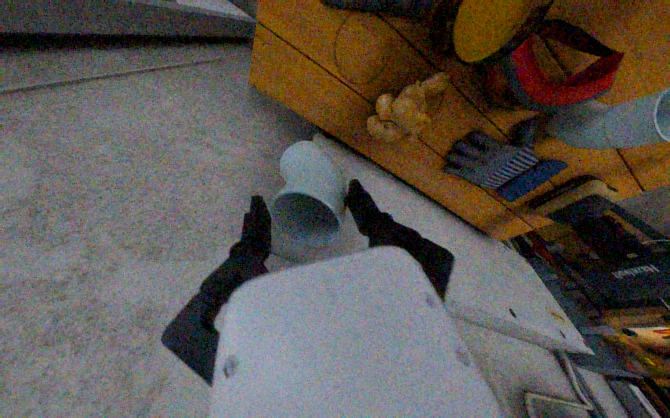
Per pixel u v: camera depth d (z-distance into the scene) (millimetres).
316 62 279
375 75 280
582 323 521
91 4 256
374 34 244
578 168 338
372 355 55
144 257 179
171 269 185
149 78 329
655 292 246
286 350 56
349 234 241
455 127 320
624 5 190
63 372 120
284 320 63
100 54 302
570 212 351
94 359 129
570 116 256
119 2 284
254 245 102
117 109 258
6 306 123
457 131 324
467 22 171
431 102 296
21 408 106
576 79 230
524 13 160
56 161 186
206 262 205
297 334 59
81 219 170
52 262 146
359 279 74
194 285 187
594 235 316
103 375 127
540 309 441
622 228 1138
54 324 129
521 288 457
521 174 354
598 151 309
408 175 417
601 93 204
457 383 51
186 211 226
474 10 164
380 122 304
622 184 347
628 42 209
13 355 114
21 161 171
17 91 204
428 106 301
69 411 113
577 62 230
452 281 304
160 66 354
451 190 430
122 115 257
